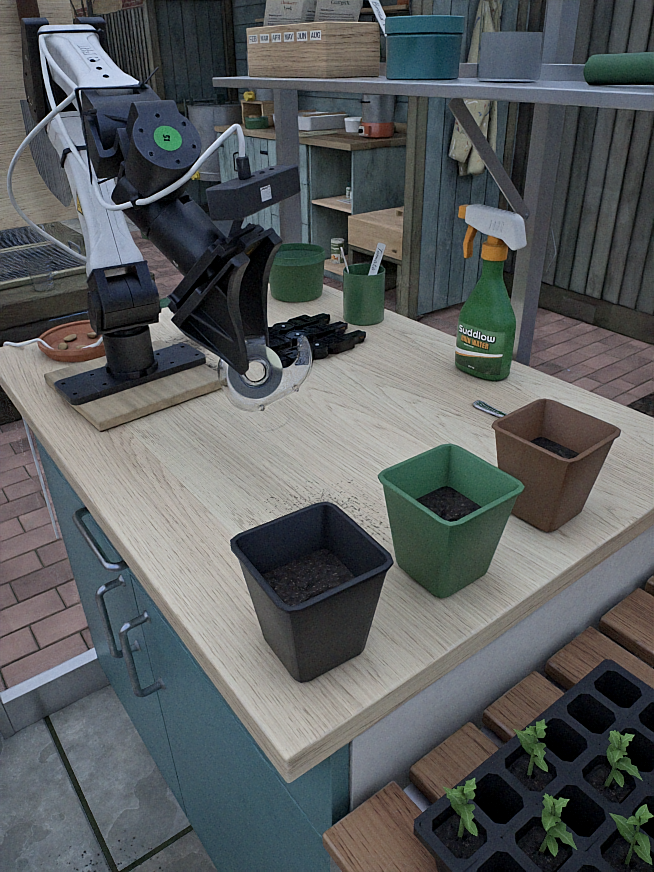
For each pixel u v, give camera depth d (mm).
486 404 836
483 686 578
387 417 817
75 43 682
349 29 892
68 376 899
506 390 877
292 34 927
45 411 845
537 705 568
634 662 606
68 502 1049
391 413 826
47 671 1463
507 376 906
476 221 835
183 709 834
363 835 474
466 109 735
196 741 834
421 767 521
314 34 890
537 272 921
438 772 516
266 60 995
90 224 785
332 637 456
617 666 542
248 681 476
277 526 488
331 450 752
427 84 716
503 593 550
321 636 447
